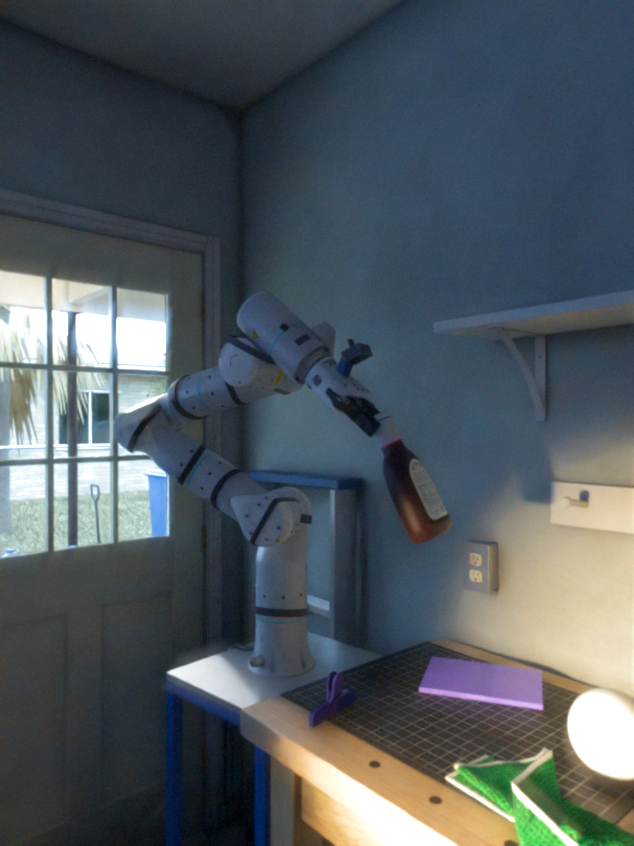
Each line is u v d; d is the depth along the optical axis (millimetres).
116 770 1963
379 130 1734
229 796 2229
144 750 2023
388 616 1716
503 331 1262
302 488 2000
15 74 1773
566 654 1327
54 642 1841
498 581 1451
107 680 1948
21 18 1746
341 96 1852
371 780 939
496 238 1451
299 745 1040
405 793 906
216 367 1423
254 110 2193
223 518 2211
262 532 1383
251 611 2040
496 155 1451
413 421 1644
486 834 819
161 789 2059
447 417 1559
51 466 1837
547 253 1354
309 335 1186
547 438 1355
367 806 917
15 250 1769
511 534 1424
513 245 1417
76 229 1879
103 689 1942
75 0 1671
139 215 2009
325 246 1909
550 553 1352
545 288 1358
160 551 2054
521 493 1404
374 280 1751
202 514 2156
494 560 1440
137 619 2006
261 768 1240
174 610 2087
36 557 1805
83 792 1895
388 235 1709
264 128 2148
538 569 1374
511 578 1425
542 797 867
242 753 2264
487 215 1469
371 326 1760
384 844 968
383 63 1722
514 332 1298
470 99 1505
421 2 1620
